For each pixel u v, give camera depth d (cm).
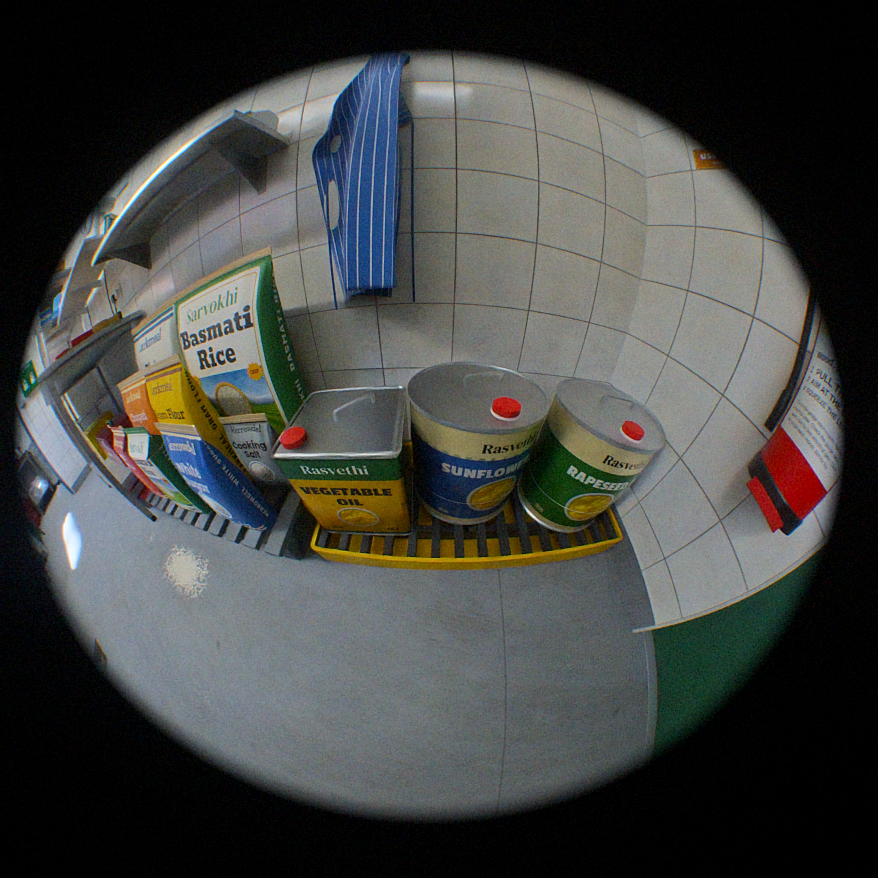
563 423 41.4
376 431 38.7
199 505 44.9
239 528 46.9
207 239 27.8
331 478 37.5
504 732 16.0
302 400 59.7
